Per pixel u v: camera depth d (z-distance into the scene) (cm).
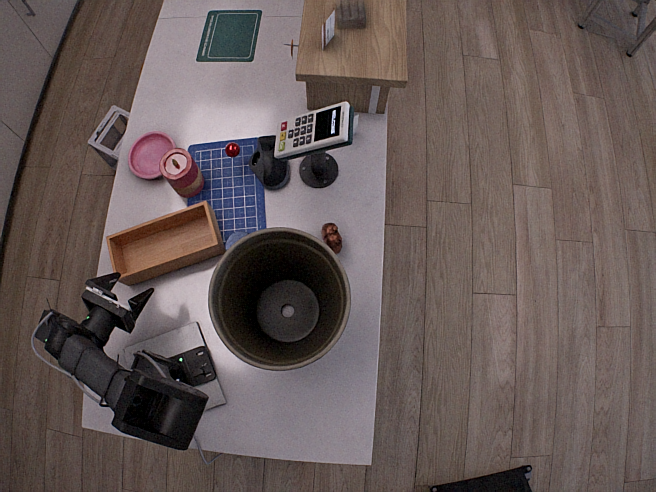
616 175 209.4
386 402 183.8
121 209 108.3
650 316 190.7
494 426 180.2
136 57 227.9
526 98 220.1
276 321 100.3
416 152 211.9
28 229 203.6
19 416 180.0
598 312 191.9
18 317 192.3
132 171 107.7
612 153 212.6
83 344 66.7
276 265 96.7
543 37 231.1
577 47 230.0
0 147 185.1
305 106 115.0
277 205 108.3
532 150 212.4
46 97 223.2
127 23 234.7
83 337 70.0
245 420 95.9
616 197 206.4
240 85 116.8
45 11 200.9
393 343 190.0
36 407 181.5
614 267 197.2
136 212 108.1
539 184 207.9
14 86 188.6
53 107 221.3
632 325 189.9
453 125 215.6
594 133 215.5
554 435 178.3
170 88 117.0
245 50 119.7
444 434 179.9
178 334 99.7
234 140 112.4
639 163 211.3
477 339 190.0
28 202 207.3
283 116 114.3
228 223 106.9
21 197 208.0
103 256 105.3
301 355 85.4
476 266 198.0
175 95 116.4
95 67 227.2
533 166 210.3
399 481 175.0
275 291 102.1
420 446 178.8
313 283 99.3
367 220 107.2
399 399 184.0
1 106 181.1
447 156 211.4
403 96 219.7
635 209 204.7
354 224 107.0
